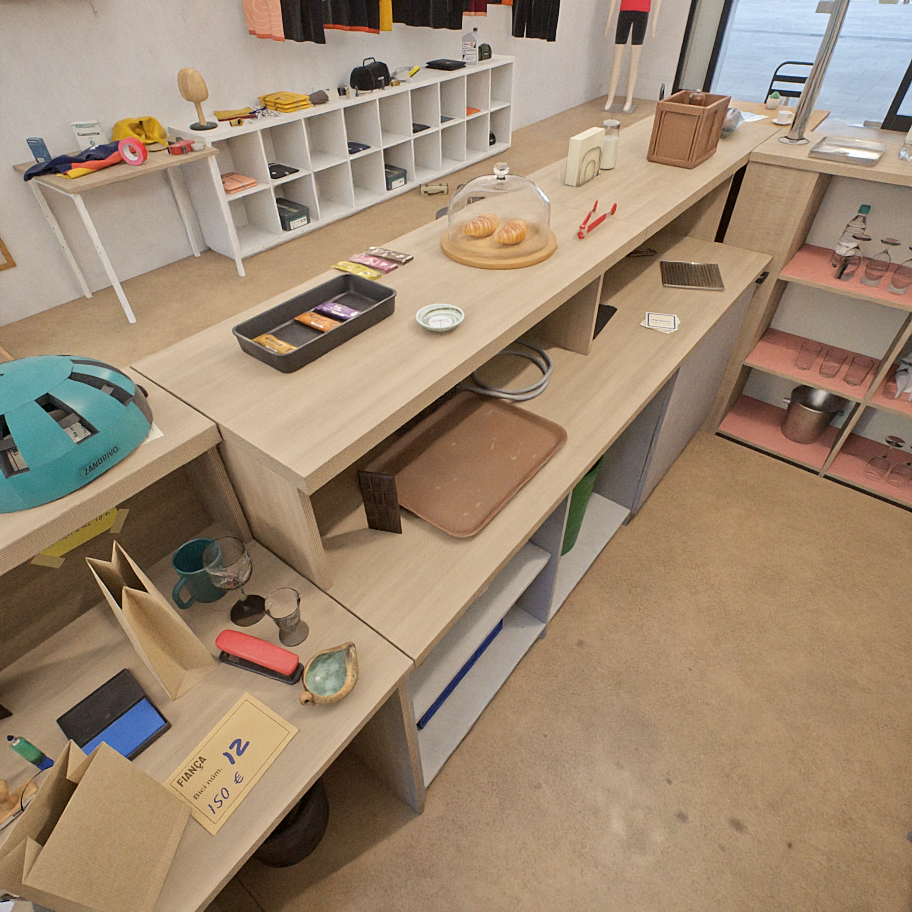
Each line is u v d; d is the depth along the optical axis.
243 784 0.830
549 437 1.377
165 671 0.884
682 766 1.634
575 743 1.680
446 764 1.641
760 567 2.129
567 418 1.435
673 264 2.069
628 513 2.199
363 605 1.046
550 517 1.535
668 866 1.465
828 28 1.824
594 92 7.596
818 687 1.799
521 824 1.532
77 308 3.608
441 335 1.121
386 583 1.080
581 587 2.070
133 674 0.956
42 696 0.931
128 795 0.682
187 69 3.449
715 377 2.355
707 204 2.138
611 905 1.408
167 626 0.858
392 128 4.926
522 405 1.475
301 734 0.882
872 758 1.649
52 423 0.773
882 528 2.261
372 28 4.072
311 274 3.941
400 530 1.157
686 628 1.948
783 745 1.674
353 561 1.118
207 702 0.920
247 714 0.903
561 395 1.505
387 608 1.041
